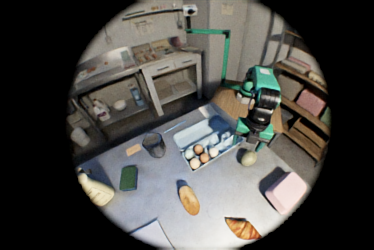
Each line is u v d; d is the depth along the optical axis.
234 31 1.616
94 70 1.315
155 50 1.708
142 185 0.459
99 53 1.429
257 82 0.318
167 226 0.361
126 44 1.571
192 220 0.374
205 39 1.575
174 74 2.330
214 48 1.630
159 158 0.542
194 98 2.343
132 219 0.371
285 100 1.391
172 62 1.581
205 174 0.485
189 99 2.327
